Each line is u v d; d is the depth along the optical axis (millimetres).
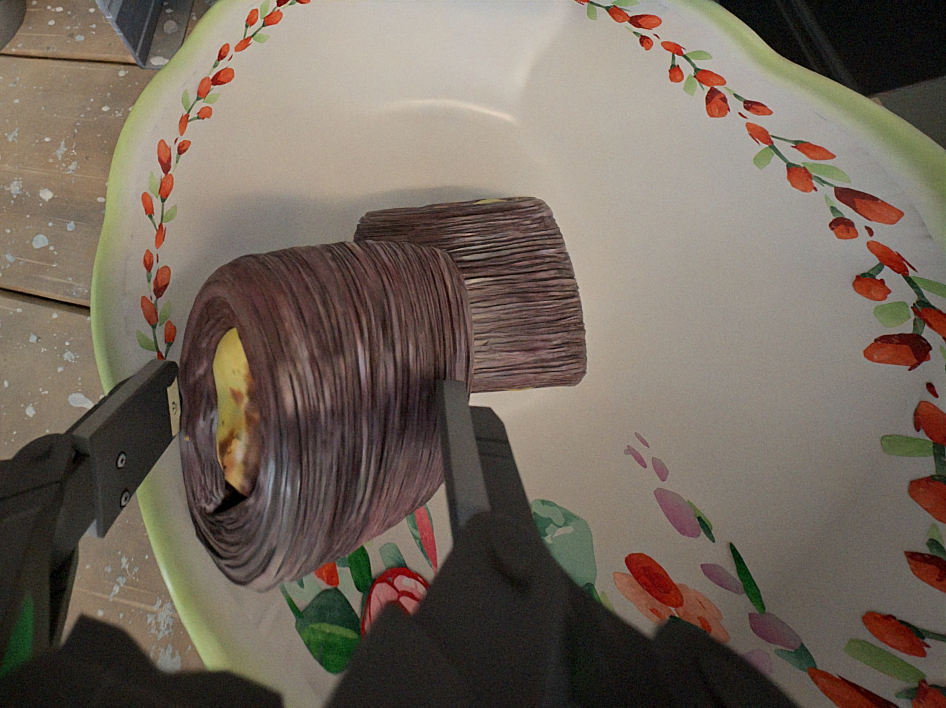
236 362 100
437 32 222
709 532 134
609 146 201
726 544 132
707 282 166
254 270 103
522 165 216
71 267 227
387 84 232
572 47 202
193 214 180
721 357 156
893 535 123
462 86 230
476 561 59
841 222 147
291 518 84
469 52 223
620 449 155
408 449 99
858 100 147
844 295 143
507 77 222
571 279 159
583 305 186
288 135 219
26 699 53
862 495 128
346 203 216
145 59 272
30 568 63
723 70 168
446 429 84
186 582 107
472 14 214
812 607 121
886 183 142
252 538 90
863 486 129
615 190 197
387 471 96
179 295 162
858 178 145
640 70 186
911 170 140
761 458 139
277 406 87
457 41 222
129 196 160
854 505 128
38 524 67
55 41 291
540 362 145
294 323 93
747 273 159
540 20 204
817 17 213
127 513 179
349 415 90
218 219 190
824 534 127
